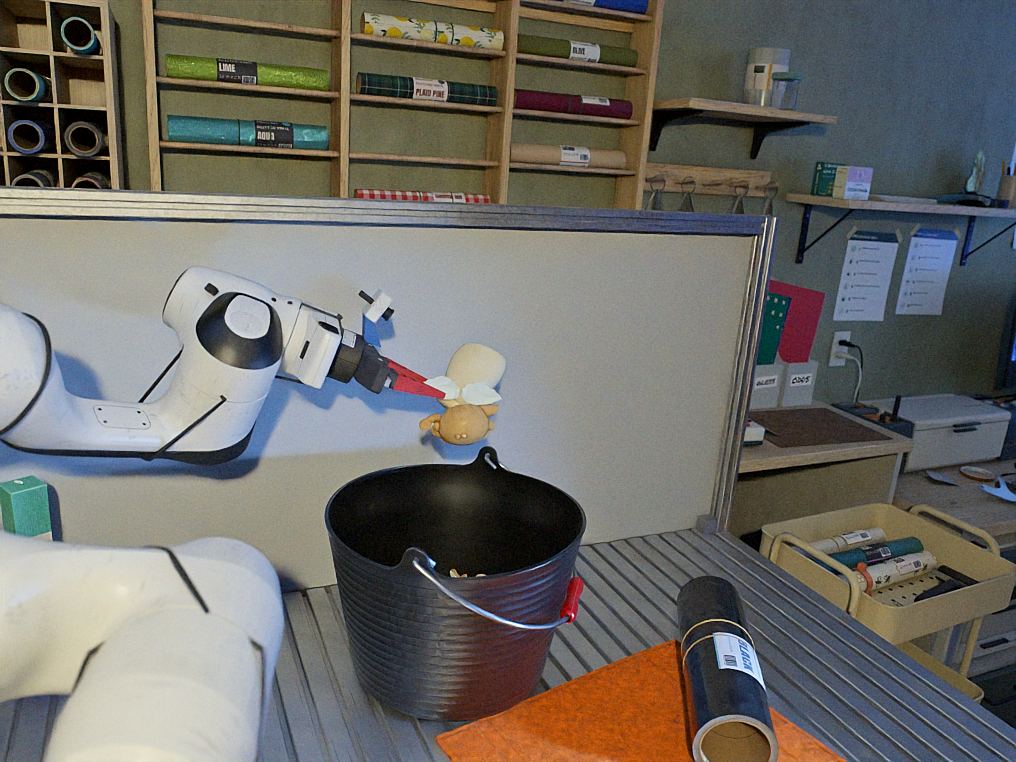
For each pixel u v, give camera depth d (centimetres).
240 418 82.3
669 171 204.5
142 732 38.9
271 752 88.8
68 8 128.9
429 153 180.2
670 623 119.5
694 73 201.1
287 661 104.6
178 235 100.1
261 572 56.1
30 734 88.6
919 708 103.6
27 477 94.6
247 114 162.8
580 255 124.5
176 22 153.0
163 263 100.3
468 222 112.2
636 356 134.5
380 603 88.5
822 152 224.7
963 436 208.6
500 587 86.3
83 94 149.6
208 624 47.3
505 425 127.9
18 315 65.2
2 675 44.8
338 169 164.5
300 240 106.4
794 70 212.9
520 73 183.2
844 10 213.7
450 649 88.9
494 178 180.8
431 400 121.2
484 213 113.5
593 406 133.9
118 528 107.6
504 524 115.6
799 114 190.4
